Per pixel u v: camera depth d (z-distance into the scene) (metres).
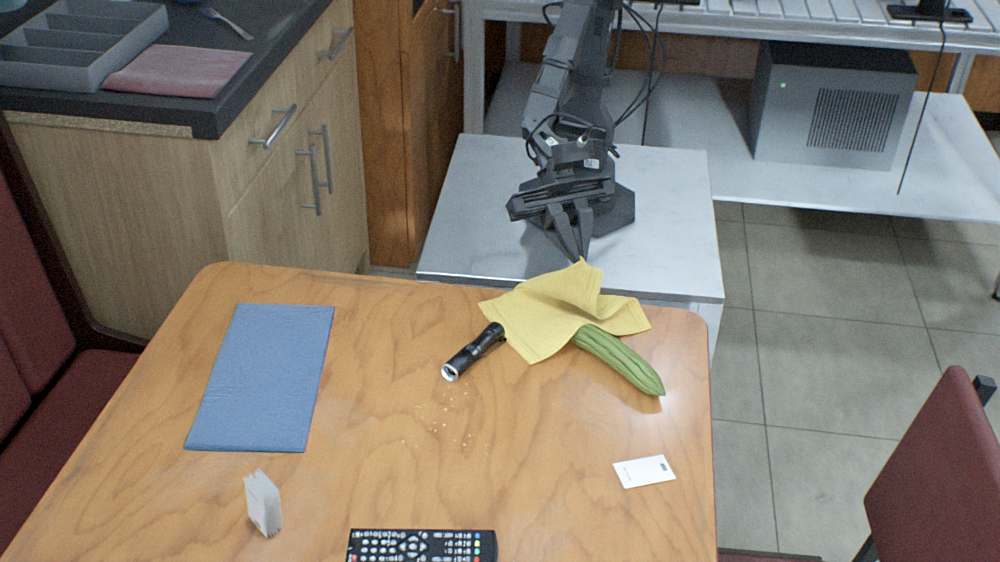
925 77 3.417
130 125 1.573
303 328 1.350
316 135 2.135
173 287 1.767
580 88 1.572
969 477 1.079
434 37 2.701
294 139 1.993
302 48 1.983
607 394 1.257
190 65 1.669
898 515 1.217
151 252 1.727
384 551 1.020
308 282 1.443
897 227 3.016
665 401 1.249
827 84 2.689
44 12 1.751
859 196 2.700
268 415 1.209
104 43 1.687
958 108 3.171
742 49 3.456
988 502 1.033
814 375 2.442
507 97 3.172
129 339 1.778
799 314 2.645
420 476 1.136
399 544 1.029
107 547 1.044
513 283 1.505
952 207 2.661
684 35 3.458
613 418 1.221
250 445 1.166
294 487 1.118
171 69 1.653
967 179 2.789
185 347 1.317
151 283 1.770
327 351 1.316
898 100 2.687
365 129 2.537
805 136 2.788
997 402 2.373
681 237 1.607
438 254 1.553
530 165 1.795
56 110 1.577
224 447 1.163
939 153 2.915
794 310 2.659
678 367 1.303
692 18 2.360
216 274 1.455
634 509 1.102
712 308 1.490
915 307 2.681
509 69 3.354
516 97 3.173
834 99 2.711
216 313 1.379
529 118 1.353
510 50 3.392
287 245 2.018
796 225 3.014
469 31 2.461
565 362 1.307
